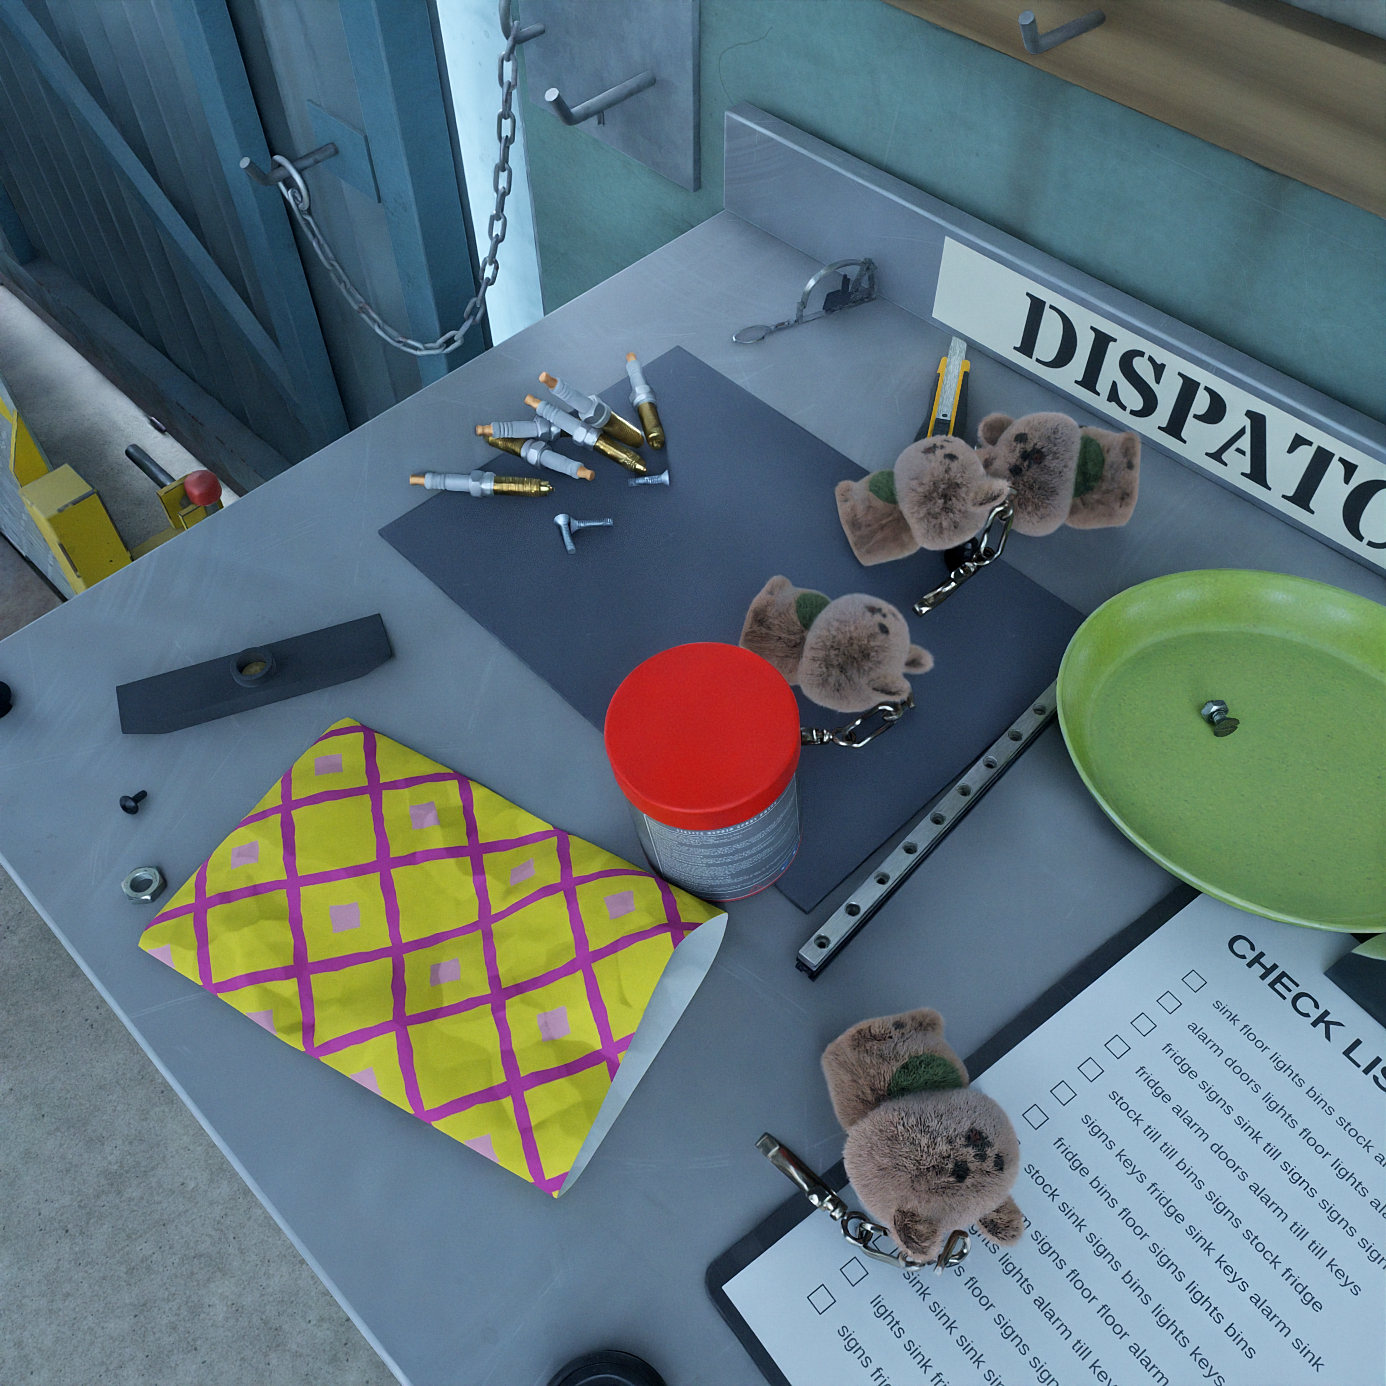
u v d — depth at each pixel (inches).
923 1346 17.74
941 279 30.15
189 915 21.63
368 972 21.26
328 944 21.46
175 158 59.42
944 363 29.77
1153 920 21.61
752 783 18.87
